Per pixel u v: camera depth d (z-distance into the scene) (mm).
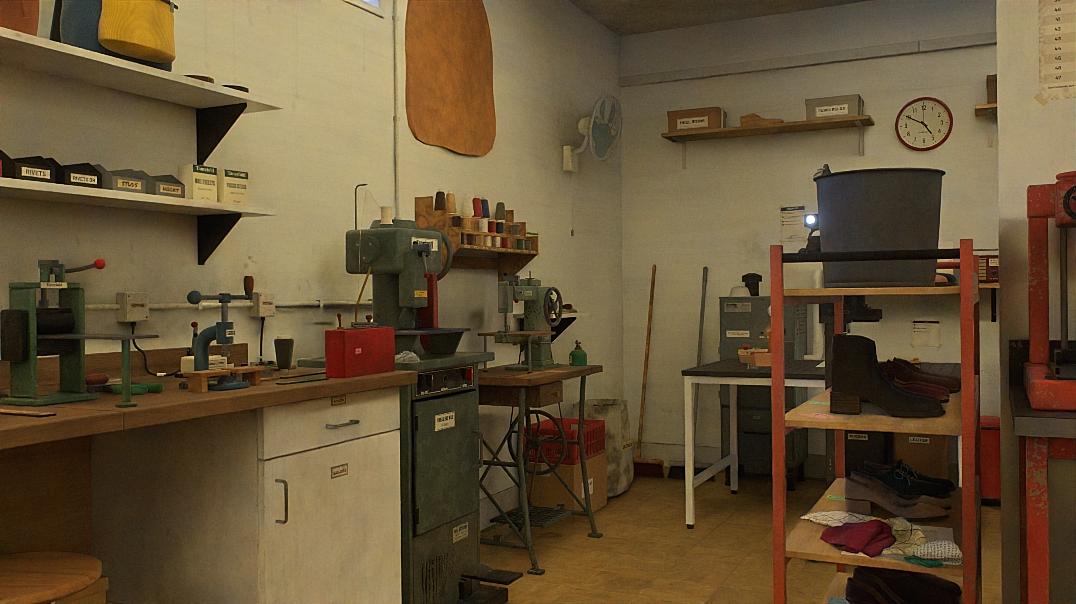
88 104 2429
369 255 3046
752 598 3298
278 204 3073
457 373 3139
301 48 3182
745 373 4153
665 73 5740
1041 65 2238
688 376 4281
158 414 1800
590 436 4615
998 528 4237
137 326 2563
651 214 5833
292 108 3138
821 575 3559
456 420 3106
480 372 3874
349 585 2416
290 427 2218
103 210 2468
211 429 2206
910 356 5168
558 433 4472
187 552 2243
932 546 2032
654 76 5772
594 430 4674
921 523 2350
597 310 5545
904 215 2063
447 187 4028
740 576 3556
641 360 5868
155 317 2618
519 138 4646
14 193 2151
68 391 1958
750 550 3916
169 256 2664
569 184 5192
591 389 5452
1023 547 2205
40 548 2258
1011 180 2269
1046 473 1704
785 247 5468
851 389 2192
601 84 5631
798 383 4061
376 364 2514
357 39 3464
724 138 5625
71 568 1754
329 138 3312
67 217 2371
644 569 3658
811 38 5395
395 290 3200
